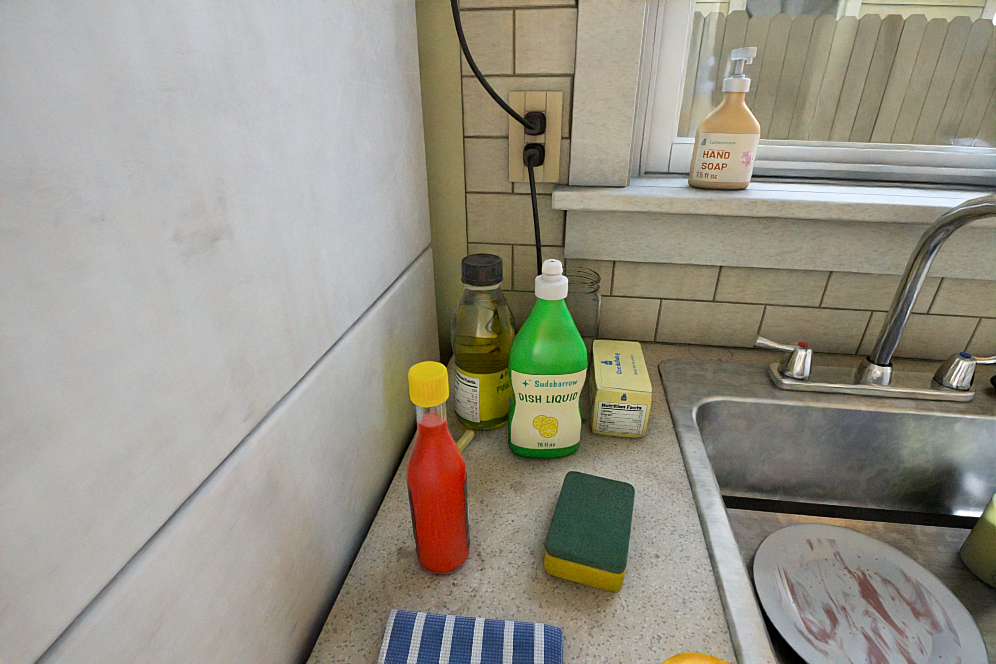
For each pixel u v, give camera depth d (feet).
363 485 1.418
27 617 0.494
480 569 1.280
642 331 2.413
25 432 0.488
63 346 0.524
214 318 0.764
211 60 0.713
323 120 1.055
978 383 2.040
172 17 0.634
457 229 2.319
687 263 2.174
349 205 1.212
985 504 1.991
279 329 0.946
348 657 1.073
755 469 2.094
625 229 2.145
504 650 1.062
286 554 1.017
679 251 2.154
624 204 1.957
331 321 1.159
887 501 2.056
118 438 0.601
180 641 0.722
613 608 1.177
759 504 2.125
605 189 2.017
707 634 1.114
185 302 0.701
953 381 1.905
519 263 2.344
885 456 1.973
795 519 2.075
